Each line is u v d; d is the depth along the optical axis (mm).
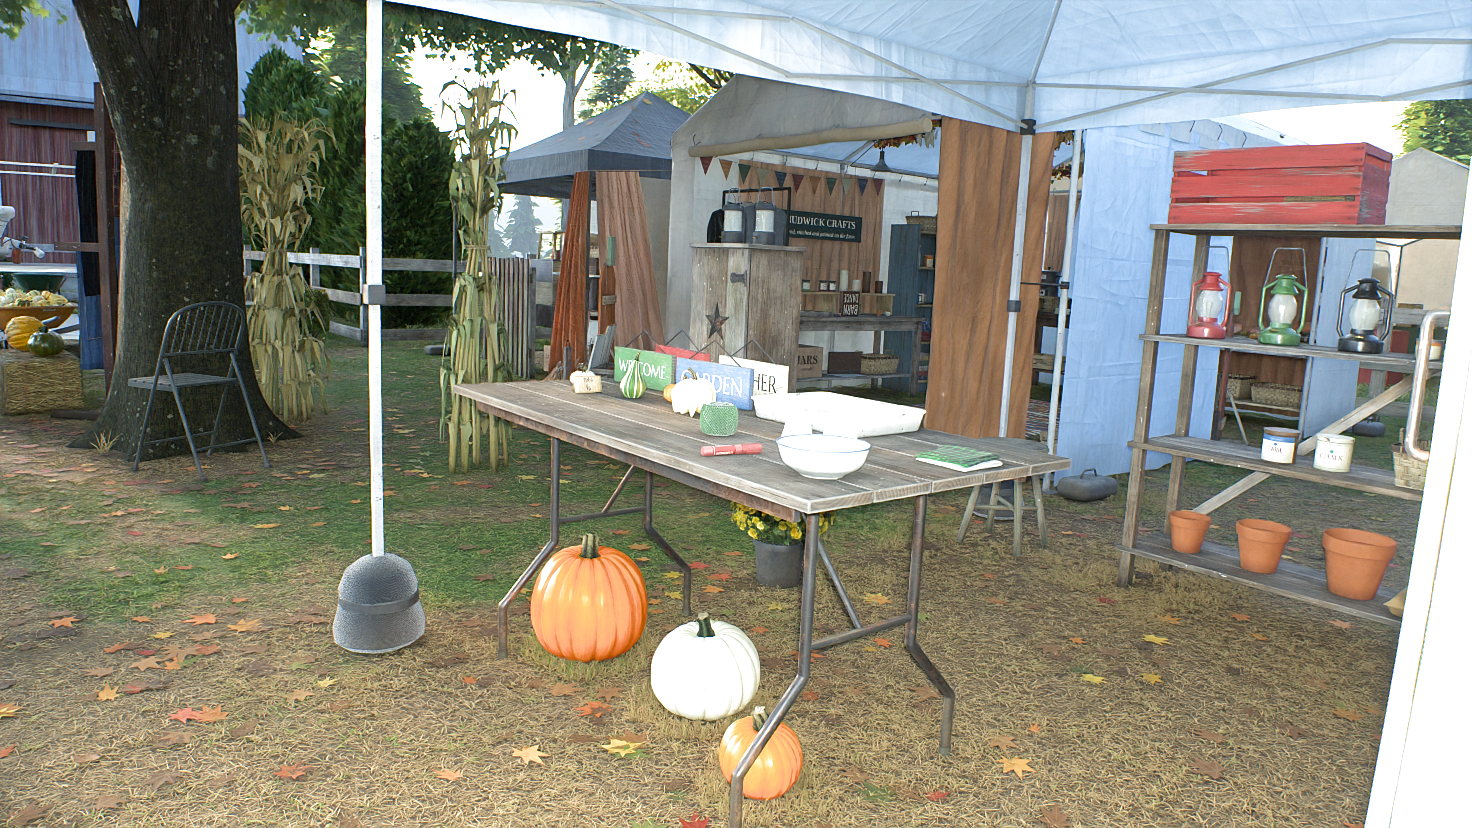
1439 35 3023
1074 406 5110
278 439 5509
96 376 7668
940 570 3630
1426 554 833
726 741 2021
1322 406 7424
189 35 4854
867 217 9035
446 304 11654
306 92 18421
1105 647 2921
